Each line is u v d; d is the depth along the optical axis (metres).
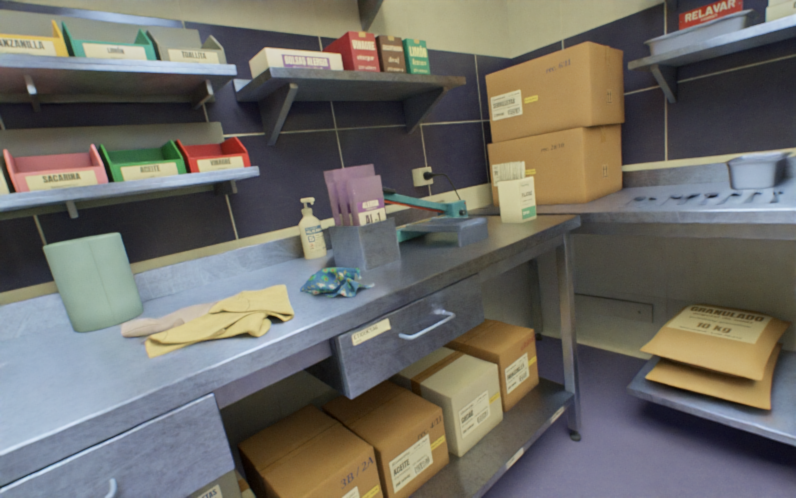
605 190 1.687
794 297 1.557
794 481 1.235
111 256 0.871
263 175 1.312
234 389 0.646
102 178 0.859
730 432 1.467
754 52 1.464
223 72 0.996
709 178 1.610
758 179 1.302
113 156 1.023
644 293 1.976
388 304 0.808
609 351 2.151
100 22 0.995
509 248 1.082
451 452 1.274
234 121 1.241
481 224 1.175
